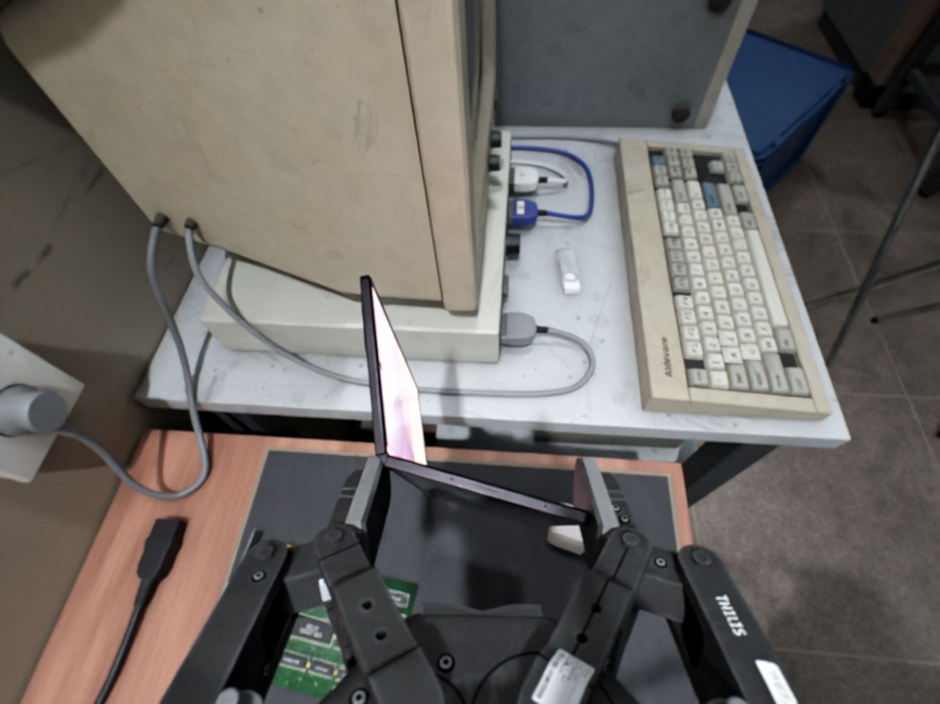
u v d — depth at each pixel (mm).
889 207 1609
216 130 306
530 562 431
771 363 458
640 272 513
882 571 1044
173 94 294
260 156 311
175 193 390
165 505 471
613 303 536
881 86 1817
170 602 426
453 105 258
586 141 687
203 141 321
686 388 443
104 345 461
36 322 394
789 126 1333
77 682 397
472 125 414
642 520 447
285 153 300
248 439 504
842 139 1801
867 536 1081
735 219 559
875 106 1848
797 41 2169
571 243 585
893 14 1762
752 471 1167
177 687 103
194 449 501
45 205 397
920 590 1022
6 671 383
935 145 810
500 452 487
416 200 319
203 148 328
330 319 462
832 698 932
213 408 504
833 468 1163
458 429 794
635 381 484
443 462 483
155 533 441
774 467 1170
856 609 1008
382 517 173
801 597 1023
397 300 471
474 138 446
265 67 253
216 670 106
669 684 381
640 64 623
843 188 1665
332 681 387
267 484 478
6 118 363
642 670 387
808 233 1562
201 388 499
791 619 1003
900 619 996
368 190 317
